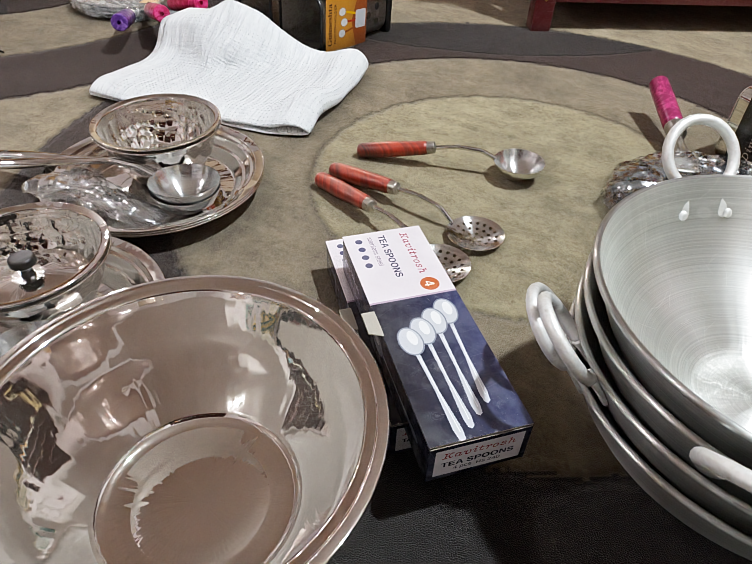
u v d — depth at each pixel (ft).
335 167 2.642
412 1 4.808
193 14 3.502
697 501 1.204
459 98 3.401
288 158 2.821
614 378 1.312
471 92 3.470
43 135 2.920
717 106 3.424
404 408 1.474
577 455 1.632
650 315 1.561
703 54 4.074
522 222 2.475
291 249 2.290
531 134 3.086
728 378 1.537
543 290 1.466
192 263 2.208
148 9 3.783
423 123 3.145
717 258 1.667
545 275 2.217
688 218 1.638
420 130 3.083
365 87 3.479
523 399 1.773
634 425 1.181
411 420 1.426
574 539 1.452
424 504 1.509
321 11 3.653
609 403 1.314
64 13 4.323
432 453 1.324
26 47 3.796
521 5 4.815
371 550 1.416
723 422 0.997
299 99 2.999
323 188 2.568
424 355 1.517
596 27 4.447
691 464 1.171
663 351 1.522
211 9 3.457
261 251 2.275
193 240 2.314
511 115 3.251
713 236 1.662
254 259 2.237
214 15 3.426
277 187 2.624
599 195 2.654
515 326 2.007
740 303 1.642
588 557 1.419
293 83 3.327
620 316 1.179
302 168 2.755
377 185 2.520
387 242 1.876
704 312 1.630
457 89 3.497
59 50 3.774
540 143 3.013
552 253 2.320
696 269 1.658
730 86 3.657
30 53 3.721
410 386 1.439
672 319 1.593
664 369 1.076
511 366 1.870
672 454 1.126
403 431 1.555
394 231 1.922
